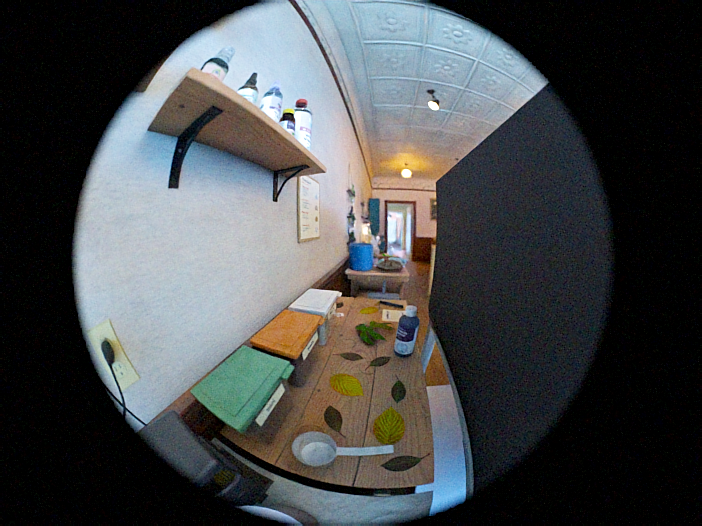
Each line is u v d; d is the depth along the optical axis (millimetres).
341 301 912
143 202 111
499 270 224
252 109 160
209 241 270
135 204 96
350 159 1685
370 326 605
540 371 66
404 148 3094
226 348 294
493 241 246
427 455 129
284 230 563
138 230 111
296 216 641
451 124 1779
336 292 648
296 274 664
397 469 112
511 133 118
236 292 350
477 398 181
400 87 1233
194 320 223
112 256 61
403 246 8825
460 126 1740
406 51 598
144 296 122
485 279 273
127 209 82
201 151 201
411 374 384
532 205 125
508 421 67
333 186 1112
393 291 1519
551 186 75
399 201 5559
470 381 234
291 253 619
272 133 241
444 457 257
